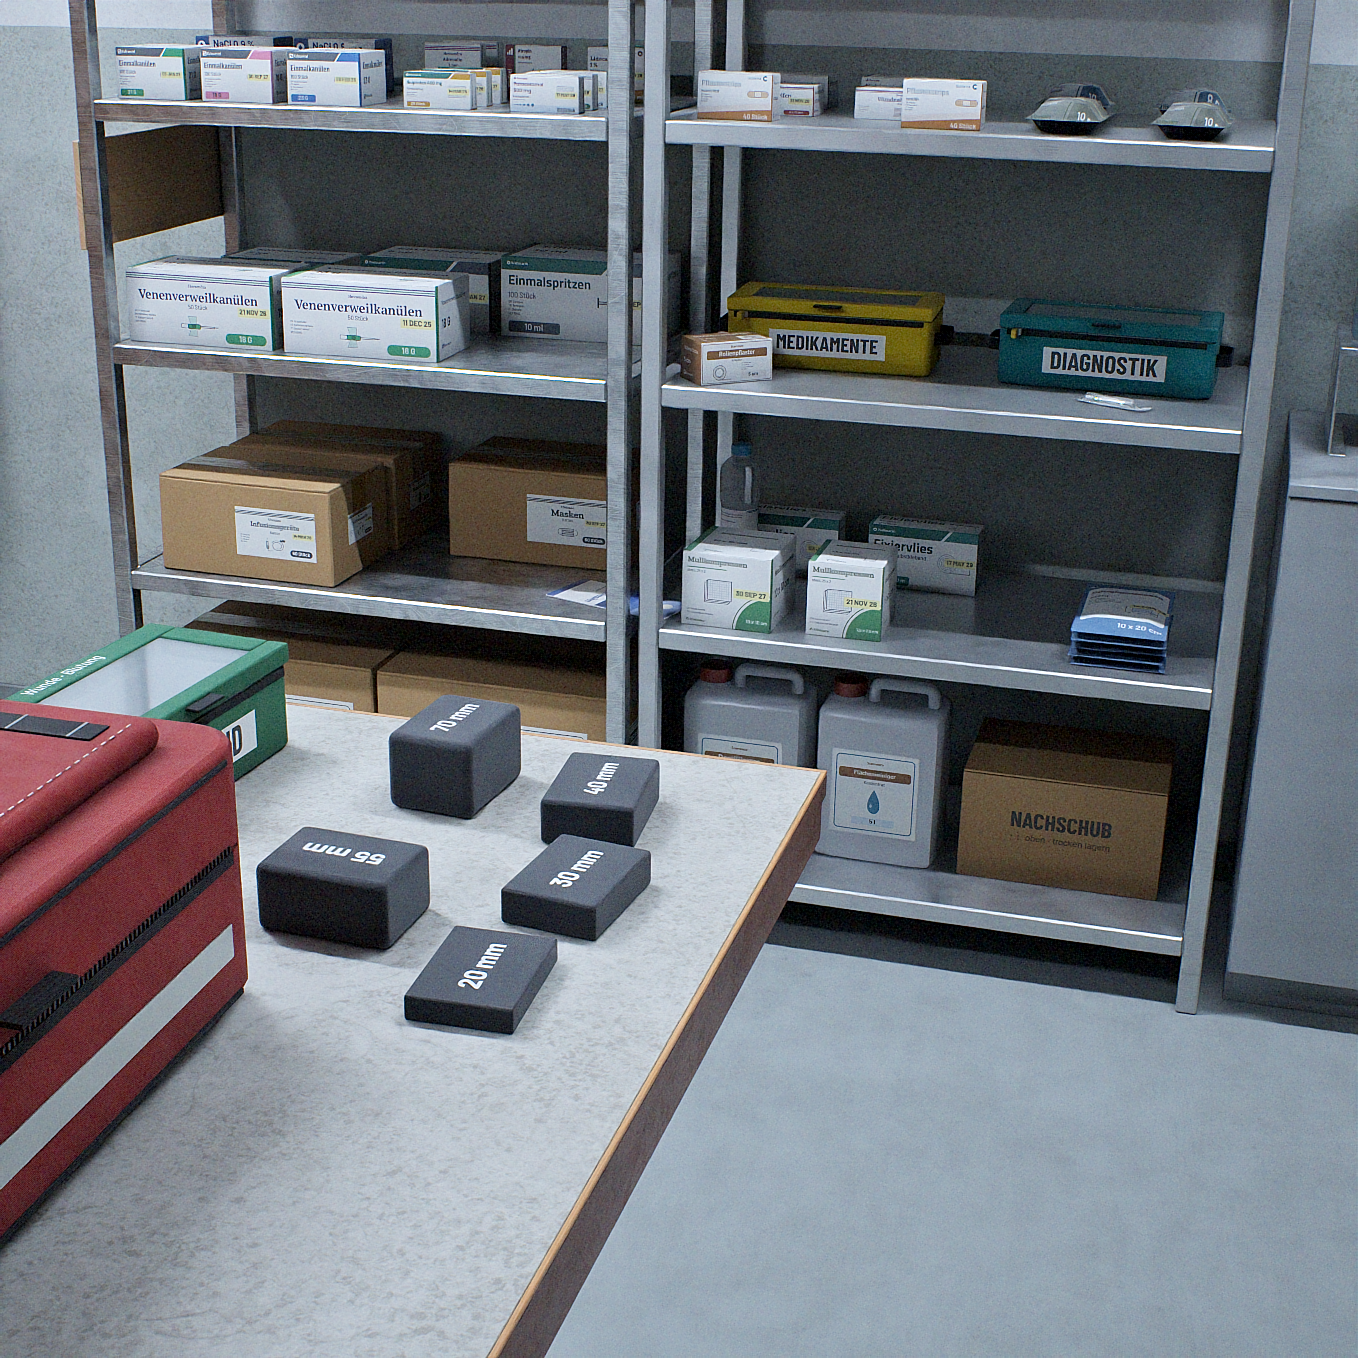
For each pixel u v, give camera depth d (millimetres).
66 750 1246
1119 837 2911
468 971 1399
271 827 1666
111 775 1250
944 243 3056
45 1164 1142
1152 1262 2312
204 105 2815
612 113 2653
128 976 1215
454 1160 1217
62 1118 1153
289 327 2931
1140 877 2922
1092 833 2920
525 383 2818
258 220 3368
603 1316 2209
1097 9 2879
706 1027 1457
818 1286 2264
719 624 2896
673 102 2933
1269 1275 2291
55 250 3498
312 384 3443
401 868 1475
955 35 2948
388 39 3038
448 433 3401
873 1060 2727
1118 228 2975
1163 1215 2399
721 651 2871
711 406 2751
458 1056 1330
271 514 3035
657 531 2838
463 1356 1048
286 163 3319
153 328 3000
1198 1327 2202
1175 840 3128
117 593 3133
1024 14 2910
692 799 1734
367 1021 1371
